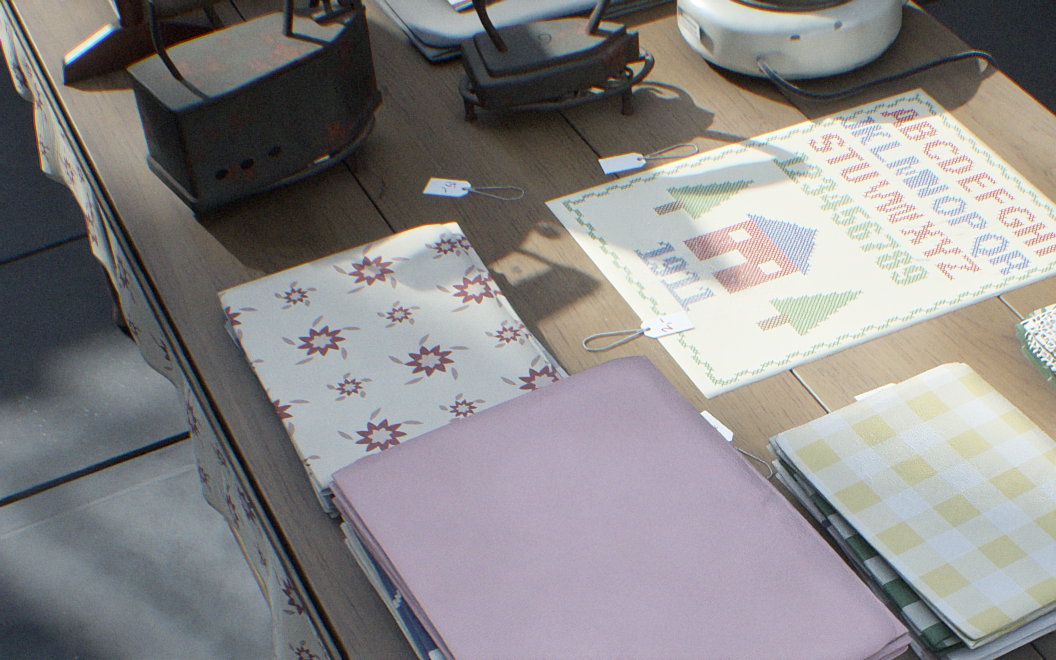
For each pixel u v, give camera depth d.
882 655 1.040
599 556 1.087
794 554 1.087
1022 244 1.425
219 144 1.375
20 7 1.694
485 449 1.147
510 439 1.154
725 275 1.395
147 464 2.377
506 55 1.497
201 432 1.357
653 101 1.562
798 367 1.322
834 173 1.488
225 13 1.675
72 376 2.500
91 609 2.202
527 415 1.168
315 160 1.448
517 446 1.150
